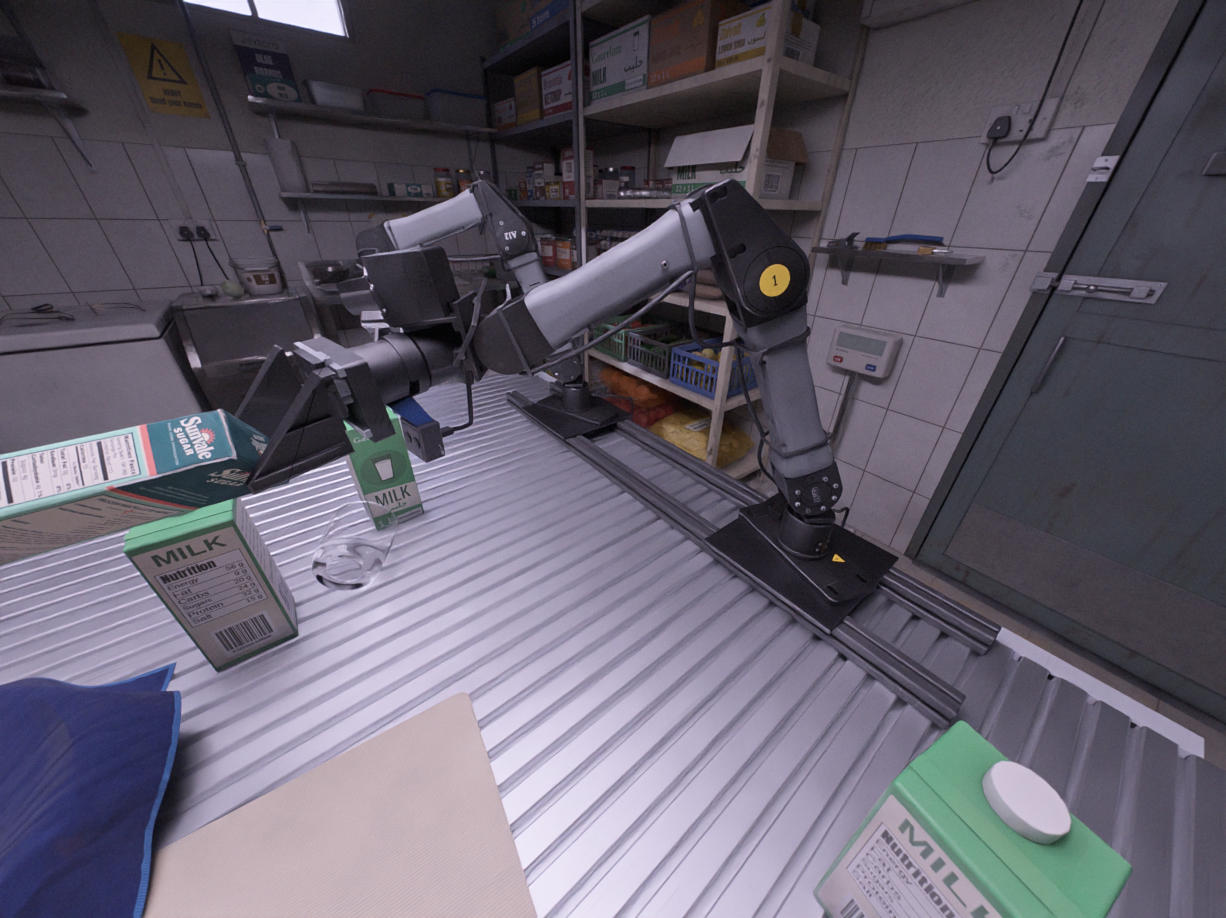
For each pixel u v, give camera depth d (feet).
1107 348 3.897
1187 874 1.076
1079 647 4.702
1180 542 3.891
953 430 5.031
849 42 4.766
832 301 5.716
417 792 1.169
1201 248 3.366
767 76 4.034
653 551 2.022
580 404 3.010
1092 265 3.819
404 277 1.179
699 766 1.278
